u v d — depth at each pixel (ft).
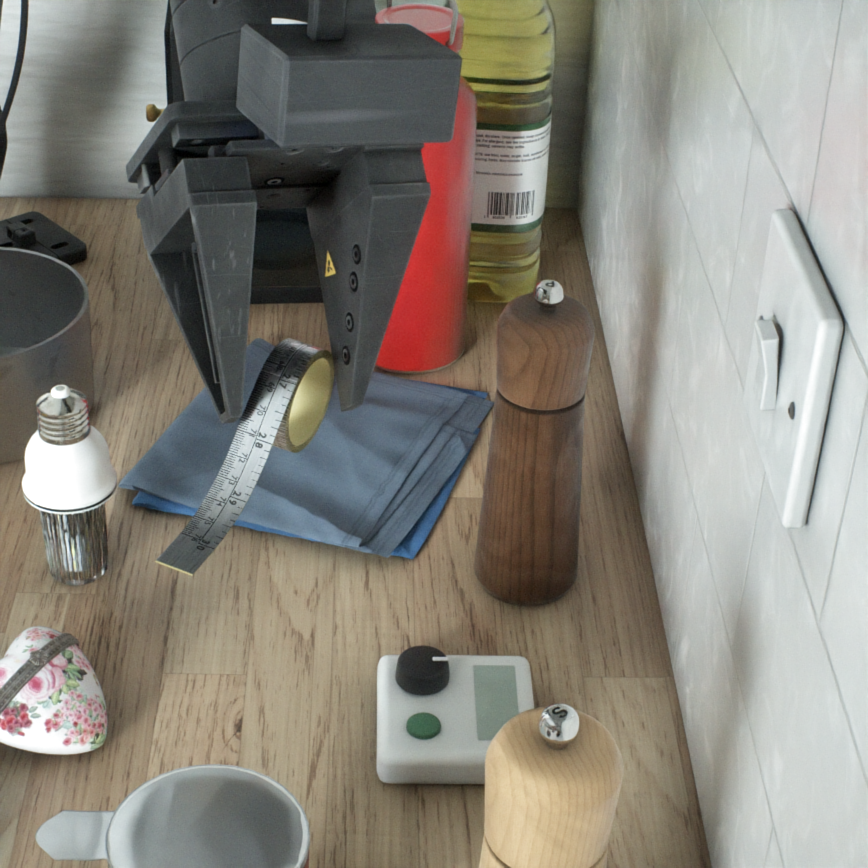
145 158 2.164
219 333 2.123
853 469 1.793
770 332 1.979
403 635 2.888
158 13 3.973
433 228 3.394
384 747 2.569
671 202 2.917
